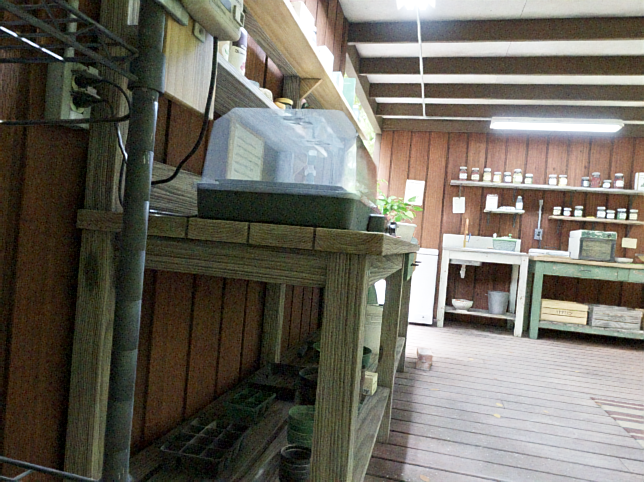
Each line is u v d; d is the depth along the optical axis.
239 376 1.924
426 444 1.965
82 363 0.946
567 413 2.514
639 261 4.811
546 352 4.119
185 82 0.518
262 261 0.870
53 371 0.937
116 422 0.456
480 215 5.446
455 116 4.880
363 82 4.142
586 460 1.934
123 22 0.930
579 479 1.769
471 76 4.095
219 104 1.369
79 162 0.957
